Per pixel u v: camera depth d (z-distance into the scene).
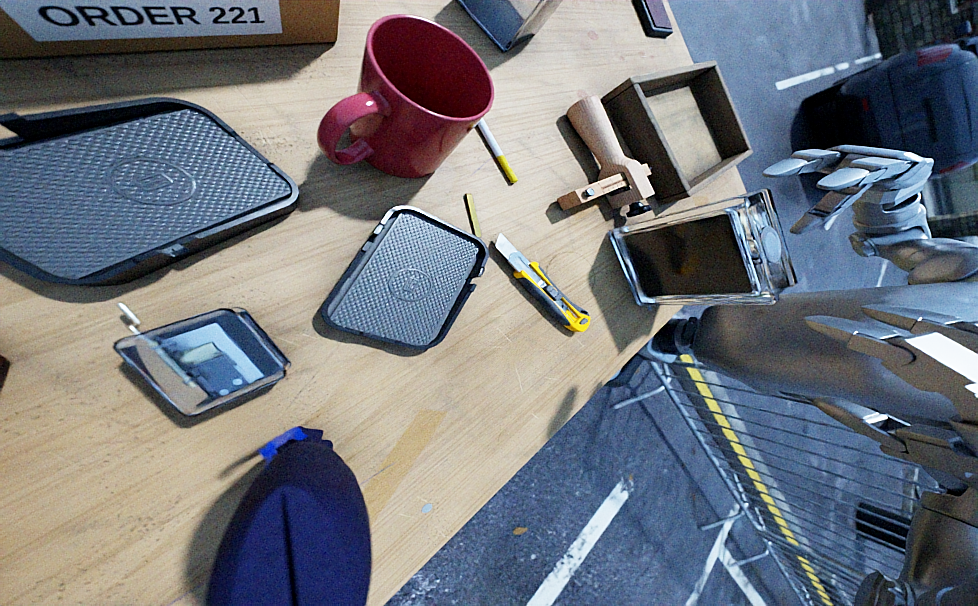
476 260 0.283
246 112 0.211
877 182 0.336
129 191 0.169
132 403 0.173
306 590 0.103
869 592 0.249
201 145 0.186
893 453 0.209
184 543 0.179
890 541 3.387
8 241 0.146
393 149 0.218
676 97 0.509
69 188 0.158
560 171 0.364
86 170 0.161
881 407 0.319
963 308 0.302
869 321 0.337
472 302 0.289
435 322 0.253
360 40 0.255
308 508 0.105
